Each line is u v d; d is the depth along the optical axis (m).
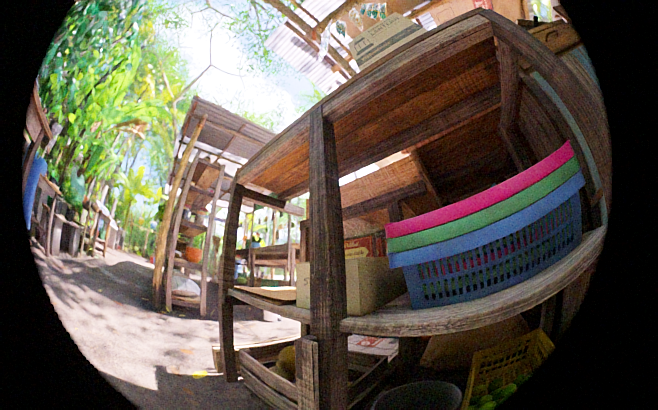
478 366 0.149
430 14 0.899
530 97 0.225
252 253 2.813
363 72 0.412
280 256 2.732
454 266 0.212
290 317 0.312
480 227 0.188
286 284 2.250
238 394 0.246
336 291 0.268
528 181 0.142
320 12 0.983
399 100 0.470
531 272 0.103
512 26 0.120
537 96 0.178
